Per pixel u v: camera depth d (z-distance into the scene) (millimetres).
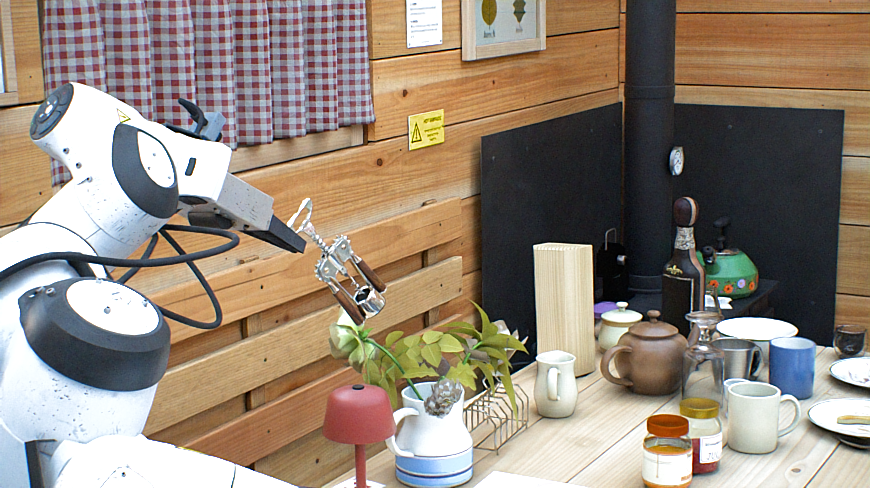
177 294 2236
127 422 960
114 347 924
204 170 1405
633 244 3400
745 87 3696
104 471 893
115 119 1353
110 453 905
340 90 2710
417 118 2915
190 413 2294
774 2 3598
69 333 920
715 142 3724
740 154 3694
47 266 1062
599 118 3708
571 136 3559
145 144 1336
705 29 3712
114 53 2143
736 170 3709
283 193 2528
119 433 960
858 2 3486
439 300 3009
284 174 2525
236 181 1476
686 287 2582
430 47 2945
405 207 2916
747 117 3664
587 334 2518
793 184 3634
